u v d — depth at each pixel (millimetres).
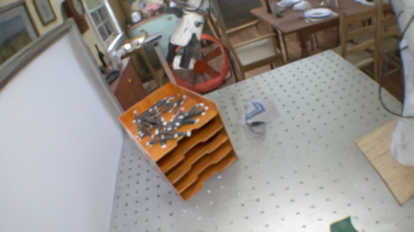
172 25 3958
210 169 889
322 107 962
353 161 702
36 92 657
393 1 372
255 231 644
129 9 4146
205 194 817
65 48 925
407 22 367
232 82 3027
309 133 878
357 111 866
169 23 3929
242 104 1168
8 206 379
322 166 740
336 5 2028
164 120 834
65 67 893
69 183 686
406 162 575
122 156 1148
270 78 1270
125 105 1832
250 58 2352
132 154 1146
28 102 602
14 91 540
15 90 546
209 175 867
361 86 970
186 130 748
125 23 4071
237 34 4387
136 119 844
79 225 635
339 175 686
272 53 2294
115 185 991
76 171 754
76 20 2114
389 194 548
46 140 646
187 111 787
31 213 453
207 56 2708
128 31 3874
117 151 1145
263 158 863
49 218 516
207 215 744
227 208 743
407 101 514
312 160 776
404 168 574
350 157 720
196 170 831
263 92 1189
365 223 520
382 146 680
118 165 1099
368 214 537
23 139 533
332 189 658
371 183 609
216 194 803
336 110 917
